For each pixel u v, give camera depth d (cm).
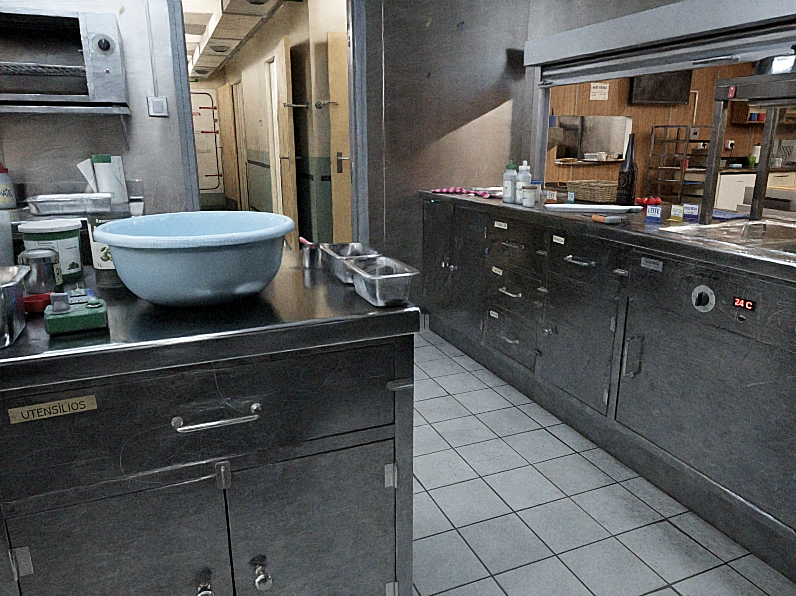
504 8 339.2
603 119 668.1
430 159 344.6
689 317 178.5
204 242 93.4
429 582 160.7
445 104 339.8
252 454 103.0
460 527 183.5
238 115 864.3
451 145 347.7
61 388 88.1
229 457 101.4
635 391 202.8
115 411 92.0
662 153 577.2
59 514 92.6
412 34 321.9
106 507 95.2
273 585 111.5
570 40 302.0
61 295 91.2
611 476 210.7
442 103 338.9
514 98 356.2
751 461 163.8
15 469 88.4
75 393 89.0
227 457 101.3
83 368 86.2
